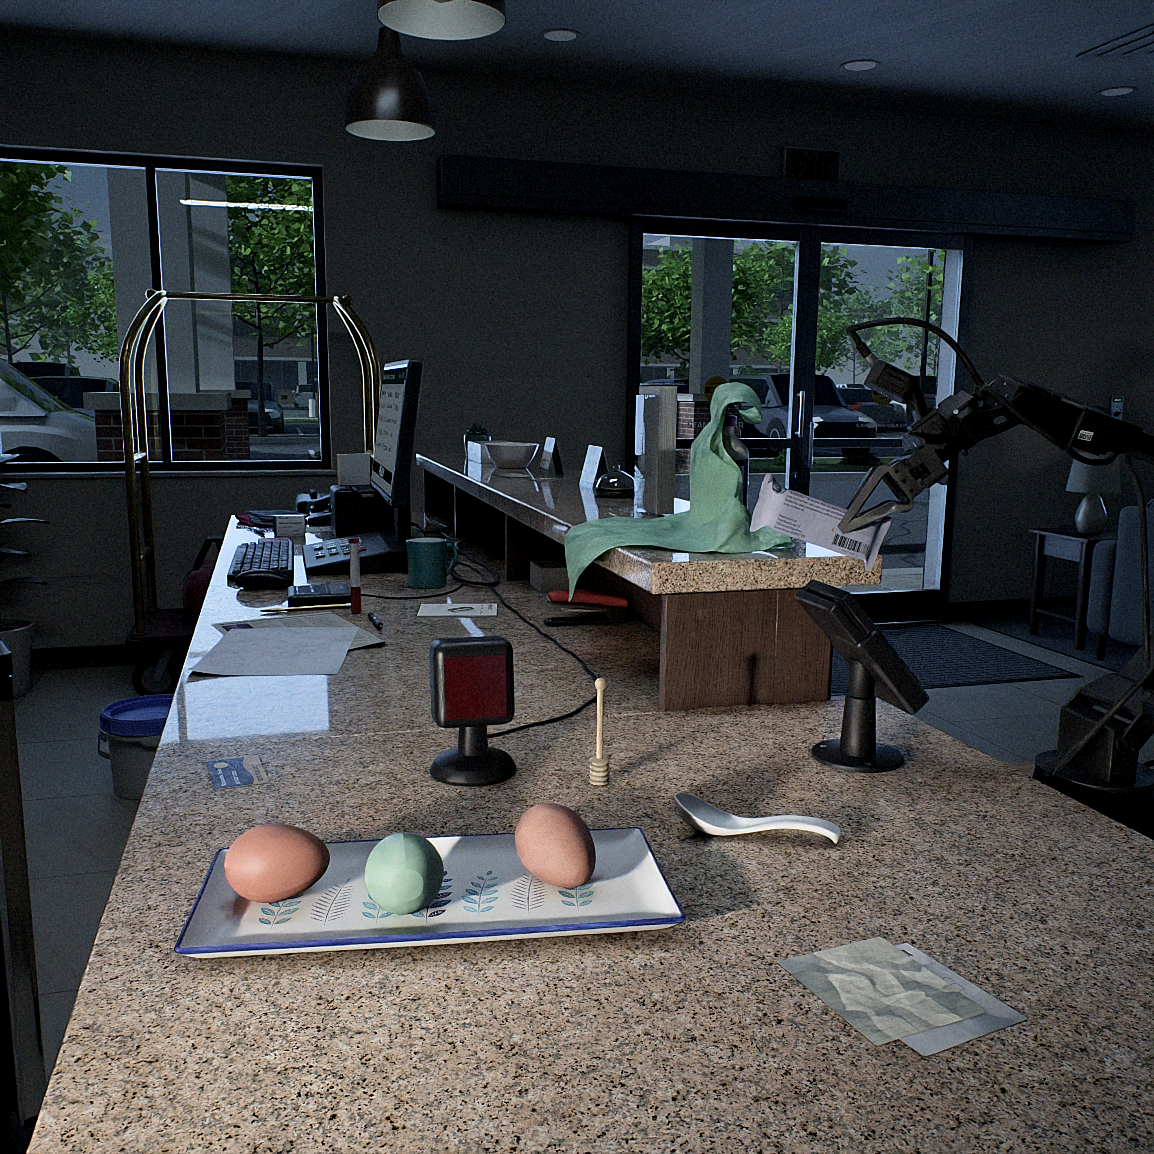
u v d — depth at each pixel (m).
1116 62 4.736
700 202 5.234
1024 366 6.057
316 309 5.068
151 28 4.407
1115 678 1.182
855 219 5.468
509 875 0.871
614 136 5.215
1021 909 0.836
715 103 5.321
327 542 2.574
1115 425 1.061
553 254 5.234
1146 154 6.034
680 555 1.367
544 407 5.353
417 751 1.186
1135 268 6.143
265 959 0.753
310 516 3.128
